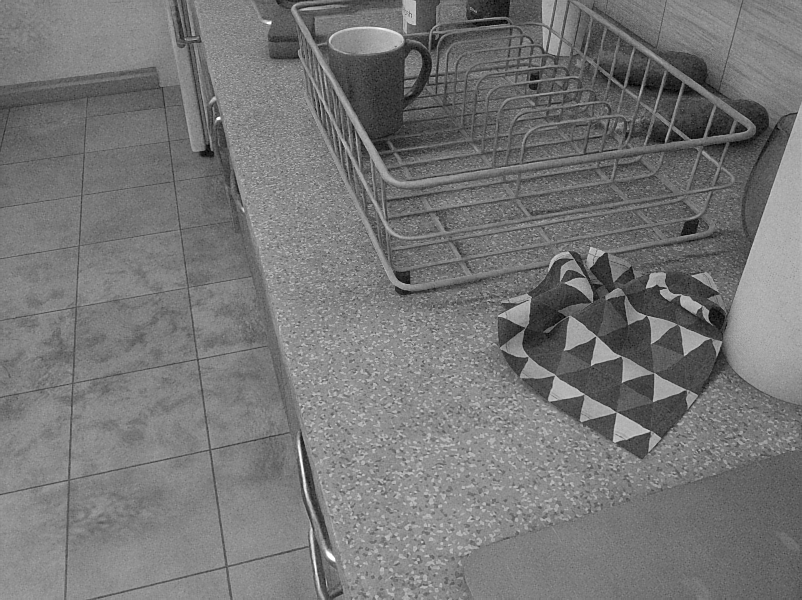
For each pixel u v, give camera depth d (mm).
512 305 640
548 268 682
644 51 754
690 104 837
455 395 563
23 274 2176
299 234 723
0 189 2539
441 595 441
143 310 2053
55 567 1459
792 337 526
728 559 445
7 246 2284
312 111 872
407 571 453
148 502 1577
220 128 1956
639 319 613
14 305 2069
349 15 1186
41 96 3030
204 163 2666
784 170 500
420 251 702
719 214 751
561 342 602
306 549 1493
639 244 668
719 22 944
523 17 1181
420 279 670
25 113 2982
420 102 945
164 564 1466
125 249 2270
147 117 2946
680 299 609
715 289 649
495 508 487
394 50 763
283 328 620
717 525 463
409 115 917
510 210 755
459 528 475
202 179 2582
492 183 751
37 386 1833
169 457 1668
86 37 2957
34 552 1483
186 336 1972
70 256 2243
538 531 461
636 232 726
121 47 3018
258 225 735
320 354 597
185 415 1763
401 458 518
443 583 446
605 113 922
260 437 1713
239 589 1427
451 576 450
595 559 446
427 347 603
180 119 2930
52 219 2396
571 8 1008
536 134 880
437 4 1040
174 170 2629
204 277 2164
